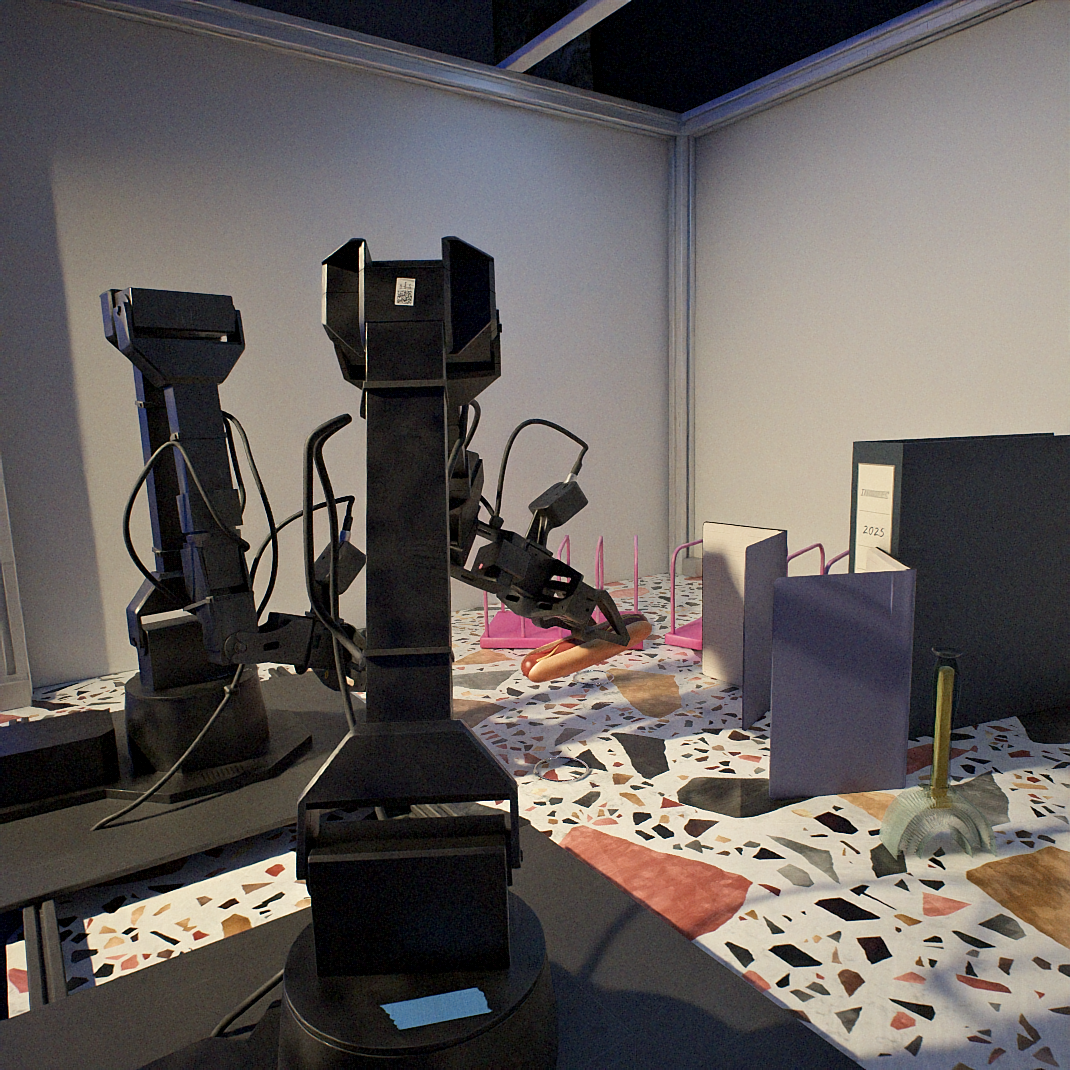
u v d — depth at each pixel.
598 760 0.829
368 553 0.393
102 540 1.131
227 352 0.721
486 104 1.386
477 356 0.496
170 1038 0.437
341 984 0.358
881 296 1.322
